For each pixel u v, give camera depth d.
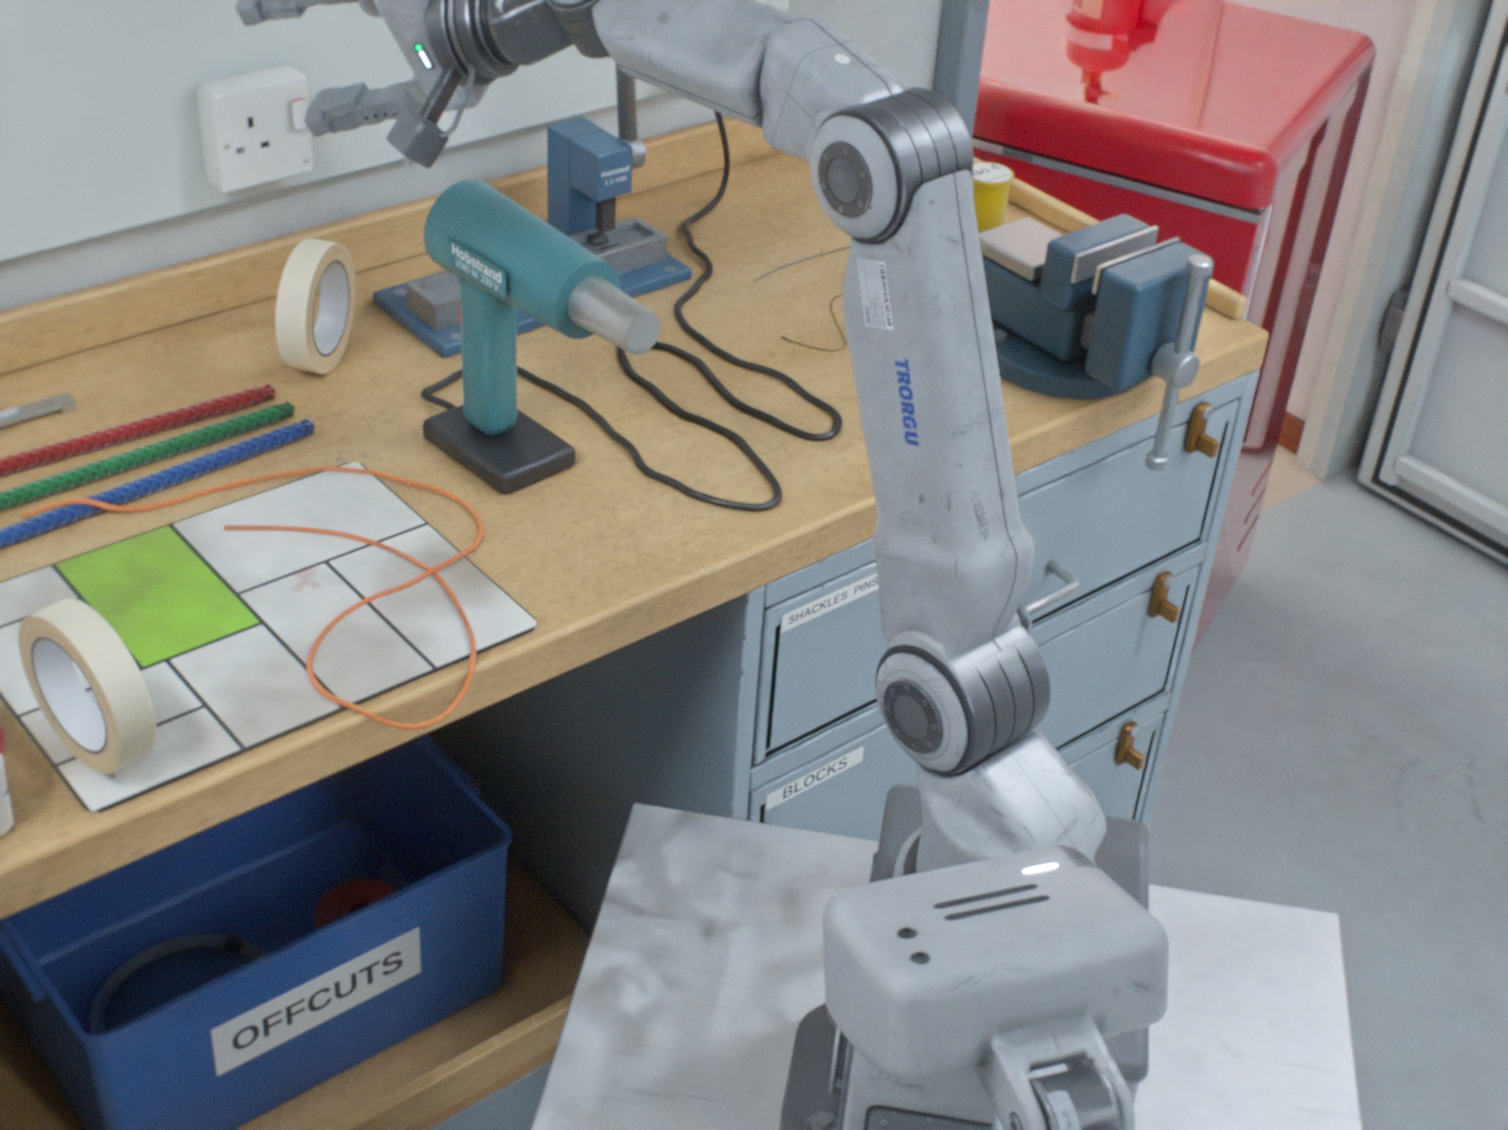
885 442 1.046
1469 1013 2.354
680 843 1.496
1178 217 2.277
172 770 1.246
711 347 1.721
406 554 1.442
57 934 1.867
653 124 1.966
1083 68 2.378
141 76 1.570
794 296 1.817
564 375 1.677
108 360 1.653
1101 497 1.771
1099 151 2.282
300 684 1.322
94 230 1.610
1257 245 2.272
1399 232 3.051
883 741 1.740
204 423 1.583
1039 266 1.701
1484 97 2.855
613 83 1.882
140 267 1.677
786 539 1.504
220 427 1.556
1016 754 1.097
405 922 1.728
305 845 2.015
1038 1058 0.569
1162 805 2.621
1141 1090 1.330
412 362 1.680
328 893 1.929
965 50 2.147
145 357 1.660
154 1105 1.640
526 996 1.875
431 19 1.150
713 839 1.502
